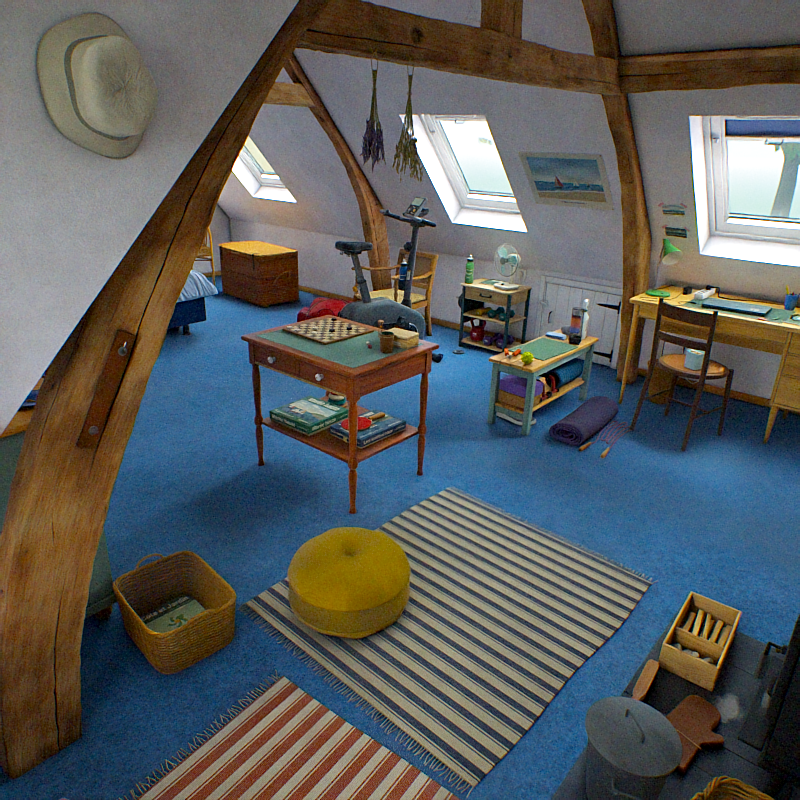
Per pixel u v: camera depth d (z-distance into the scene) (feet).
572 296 17.357
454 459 12.022
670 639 7.562
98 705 6.693
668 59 10.455
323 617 7.401
